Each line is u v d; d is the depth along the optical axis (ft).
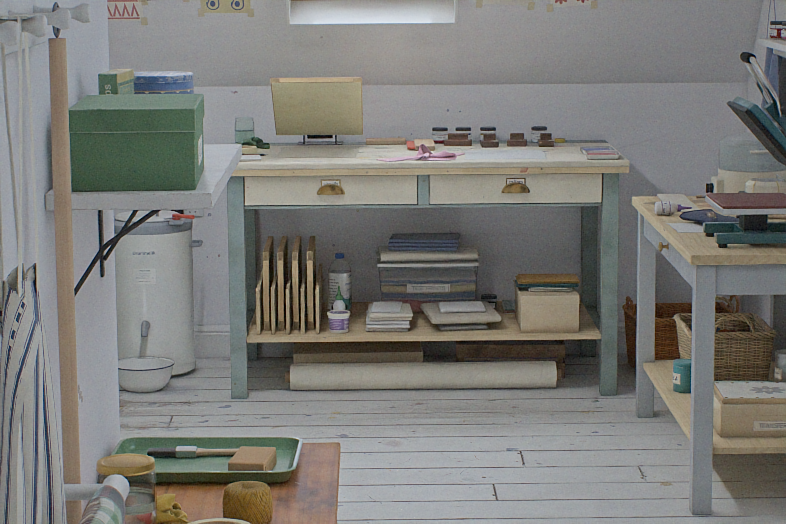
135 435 22.556
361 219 26.494
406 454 21.646
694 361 19.070
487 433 22.532
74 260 9.458
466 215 26.502
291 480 10.145
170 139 8.640
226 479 10.074
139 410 23.745
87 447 9.834
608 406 23.778
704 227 19.909
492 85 26.232
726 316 21.768
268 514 9.345
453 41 25.640
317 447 10.796
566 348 26.743
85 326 9.802
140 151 8.642
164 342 25.274
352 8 25.545
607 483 20.443
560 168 23.787
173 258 25.187
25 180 8.134
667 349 25.139
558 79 26.177
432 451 21.767
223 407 23.866
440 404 23.940
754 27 25.525
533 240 26.565
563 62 25.946
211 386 24.980
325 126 25.396
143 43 25.595
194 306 26.655
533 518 19.253
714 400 19.902
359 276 26.616
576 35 25.589
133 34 25.474
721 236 19.189
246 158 24.005
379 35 25.544
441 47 25.716
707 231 19.911
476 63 25.939
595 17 25.359
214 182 8.955
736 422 19.611
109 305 10.706
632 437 22.304
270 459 10.263
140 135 8.631
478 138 26.341
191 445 10.732
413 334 24.348
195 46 25.646
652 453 21.613
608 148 24.771
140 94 9.351
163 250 25.094
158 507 9.392
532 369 24.633
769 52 23.888
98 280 10.283
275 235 26.515
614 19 25.389
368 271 26.606
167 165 8.657
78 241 9.592
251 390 24.745
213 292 26.628
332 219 26.490
